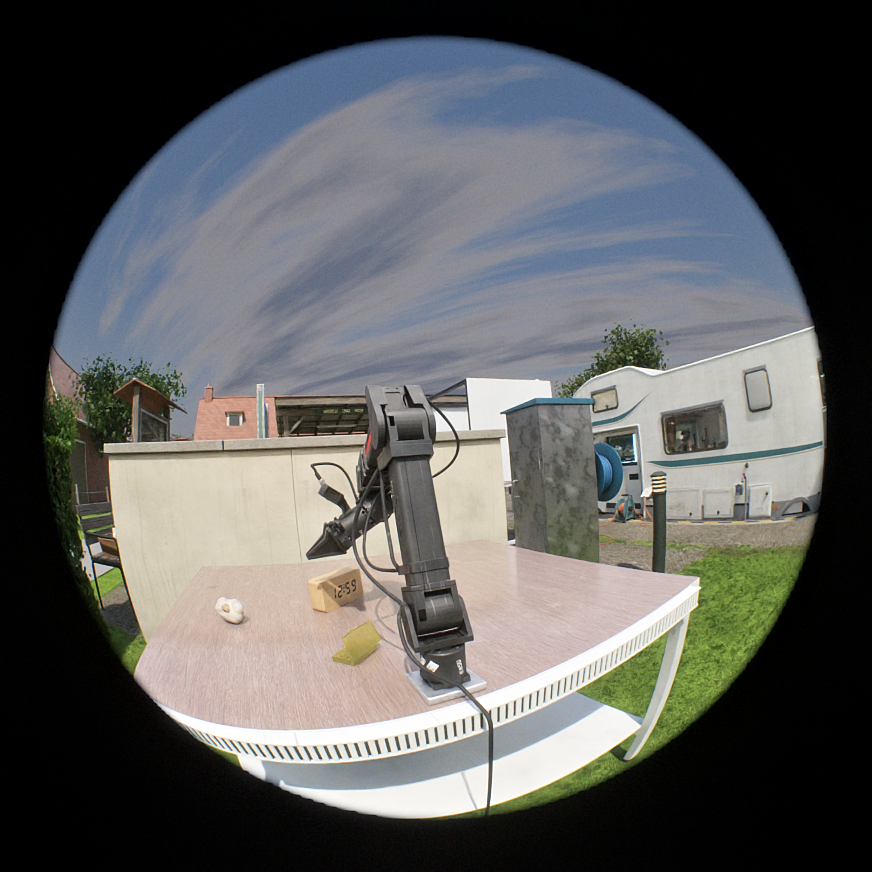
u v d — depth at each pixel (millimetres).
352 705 386
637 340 23431
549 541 2035
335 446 1620
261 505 1464
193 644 490
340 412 9719
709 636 1235
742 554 2150
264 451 1498
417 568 466
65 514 1070
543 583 864
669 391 4404
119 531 1164
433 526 497
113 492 1179
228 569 1093
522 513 2264
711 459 3769
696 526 3562
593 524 2174
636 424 4997
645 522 4472
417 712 372
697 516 3927
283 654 528
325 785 494
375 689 433
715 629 1271
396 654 553
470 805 427
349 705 385
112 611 1564
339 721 342
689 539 3136
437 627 444
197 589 830
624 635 500
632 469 5226
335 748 295
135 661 1034
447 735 350
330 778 540
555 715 828
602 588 747
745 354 3171
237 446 1436
